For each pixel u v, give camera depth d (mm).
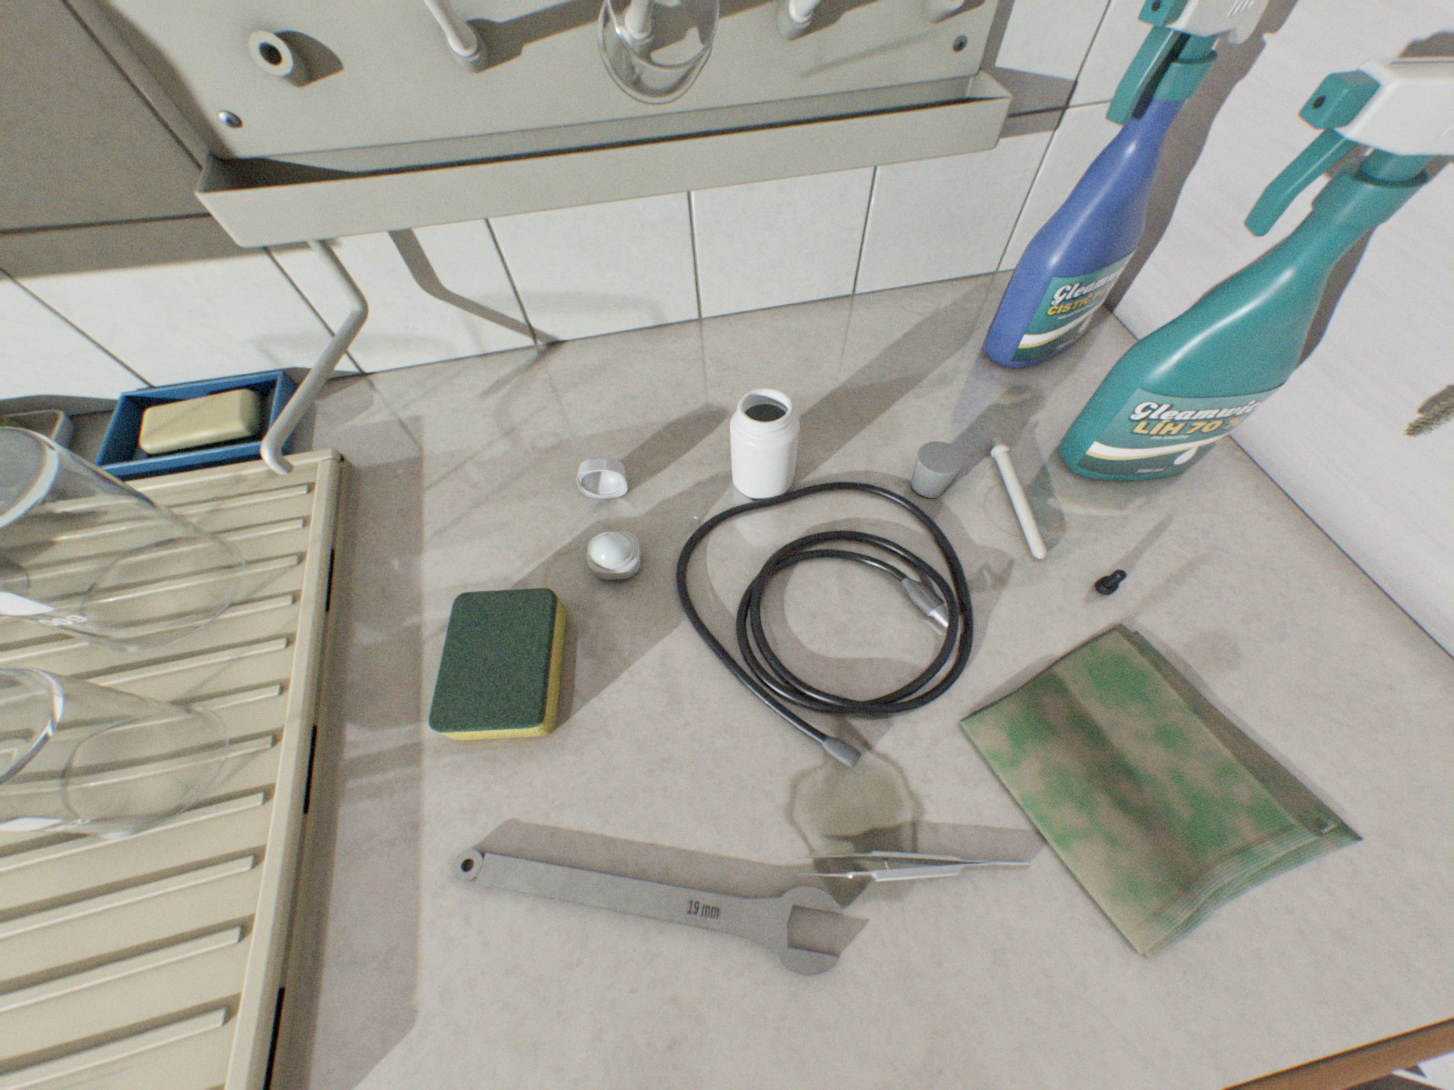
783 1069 289
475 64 356
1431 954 314
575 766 364
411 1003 304
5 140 362
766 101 419
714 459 491
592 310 546
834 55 405
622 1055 292
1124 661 391
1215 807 344
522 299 520
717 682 391
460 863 330
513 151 415
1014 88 466
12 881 326
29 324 450
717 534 452
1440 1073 479
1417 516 396
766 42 390
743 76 403
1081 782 342
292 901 317
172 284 445
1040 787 343
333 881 332
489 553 445
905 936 316
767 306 589
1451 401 341
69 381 492
